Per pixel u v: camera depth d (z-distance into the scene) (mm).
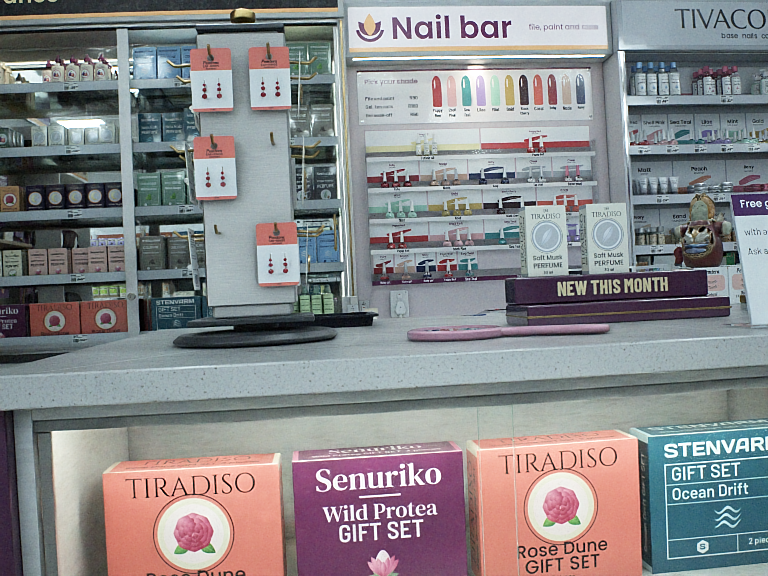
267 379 697
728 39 3345
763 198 846
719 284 1485
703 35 3334
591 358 725
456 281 3354
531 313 1048
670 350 733
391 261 3385
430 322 1337
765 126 3551
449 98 3416
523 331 877
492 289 3428
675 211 3506
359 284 3373
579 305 1054
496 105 3436
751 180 3542
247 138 958
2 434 709
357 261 3373
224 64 939
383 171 3350
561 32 3335
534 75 3453
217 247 954
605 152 3482
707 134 3476
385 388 708
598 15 3352
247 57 959
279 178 962
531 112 3451
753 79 3548
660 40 3315
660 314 1065
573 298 1115
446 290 3409
